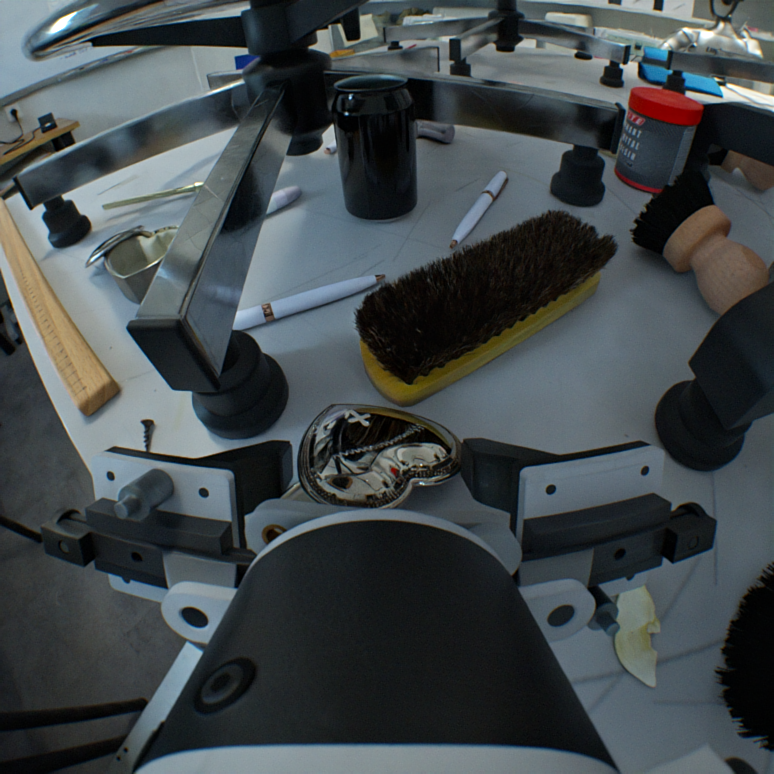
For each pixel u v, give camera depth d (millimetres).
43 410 1260
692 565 100
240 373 168
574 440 161
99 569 70
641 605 92
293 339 236
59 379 217
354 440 150
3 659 491
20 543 808
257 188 222
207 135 361
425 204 349
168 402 202
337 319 246
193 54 2319
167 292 137
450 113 325
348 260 294
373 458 140
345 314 249
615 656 82
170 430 187
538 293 191
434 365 177
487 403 186
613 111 272
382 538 50
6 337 1624
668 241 223
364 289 267
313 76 331
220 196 183
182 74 2325
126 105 2091
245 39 333
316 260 298
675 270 230
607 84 666
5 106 1503
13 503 920
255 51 321
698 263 208
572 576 58
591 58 907
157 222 377
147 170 508
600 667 80
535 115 300
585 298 230
